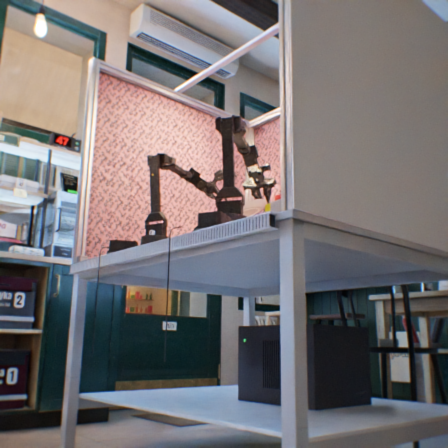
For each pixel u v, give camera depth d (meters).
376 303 2.911
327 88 1.467
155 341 3.677
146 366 3.593
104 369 2.918
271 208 1.341
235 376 4.099
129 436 2.486
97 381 2.878
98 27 3.816
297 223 1.299
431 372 3.124
